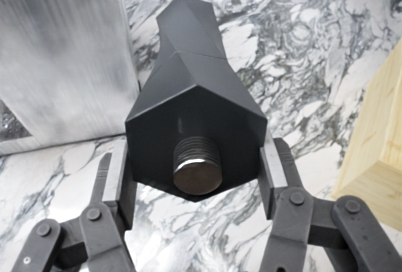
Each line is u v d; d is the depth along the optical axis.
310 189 0.479
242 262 0.427
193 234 0.447
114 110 0.453
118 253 0.095
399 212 0.401
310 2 0.690
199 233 0.448
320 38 0.634
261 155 0.130
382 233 0.094
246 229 0.450
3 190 0.476
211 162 0.117
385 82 0.457
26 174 0.490
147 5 0.680
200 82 0.120
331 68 0.595
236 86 0.139
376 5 0.694
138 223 0.455
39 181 0.484
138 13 0.667
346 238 0.098
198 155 0.118
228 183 0.145
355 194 0.426
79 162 0.501
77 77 0.375
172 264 0.427
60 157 0.505
